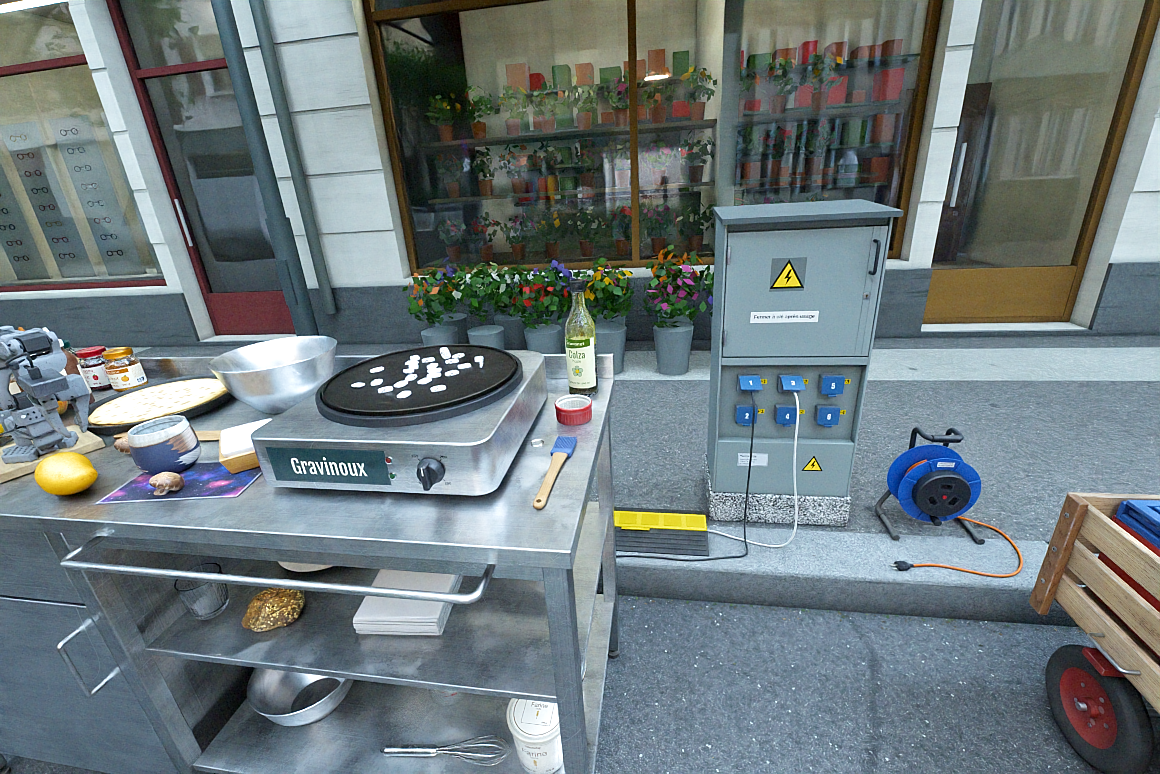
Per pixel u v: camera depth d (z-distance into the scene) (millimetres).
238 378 1025
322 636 966
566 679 761
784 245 1479
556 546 651
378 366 1003
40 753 1141
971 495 1660
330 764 1046
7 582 905
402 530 701
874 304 1500
